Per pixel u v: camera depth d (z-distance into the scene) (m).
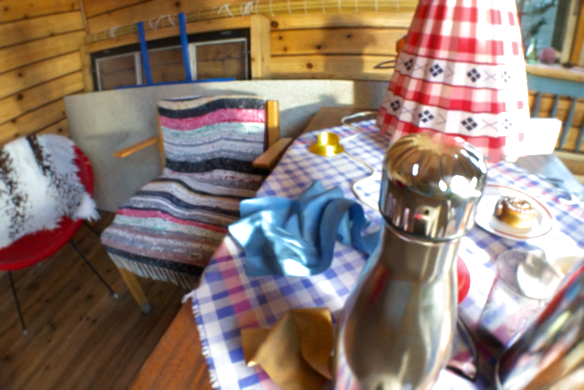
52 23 1.627
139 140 1.719
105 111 1.724
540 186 0.633
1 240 1.169
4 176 1.293
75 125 1.855
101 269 1.557
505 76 0.240
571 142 1.370
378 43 1.466
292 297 0.443
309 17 1.496
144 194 1.124
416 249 0.128
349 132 0.968
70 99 1.786
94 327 1.231
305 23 1.519
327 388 0.324
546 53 1.166
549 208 0.560
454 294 0.147
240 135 1.191
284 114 1.398
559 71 1.102
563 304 0.198
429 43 0.260
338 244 0.534
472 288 0.420
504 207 0.523
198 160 1.288
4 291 1.406
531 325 0.243
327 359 0.301
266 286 0.465
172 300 1.366
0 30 1.315
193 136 1.256
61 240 1.139
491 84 0.241
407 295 0.140
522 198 0.535
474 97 0.245
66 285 1.454
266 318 0.415
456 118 0.258
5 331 1.179
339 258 0.505
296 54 1.640
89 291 1.419
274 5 1.433
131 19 1.770
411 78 0.279
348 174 0.739
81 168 1.399
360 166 0.770
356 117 1.090
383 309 0.150
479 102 0.246
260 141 1.175
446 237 0.118
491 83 0.240
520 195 0.585
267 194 0.686
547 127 0.731
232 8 1.504
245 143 1.196
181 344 0.384
